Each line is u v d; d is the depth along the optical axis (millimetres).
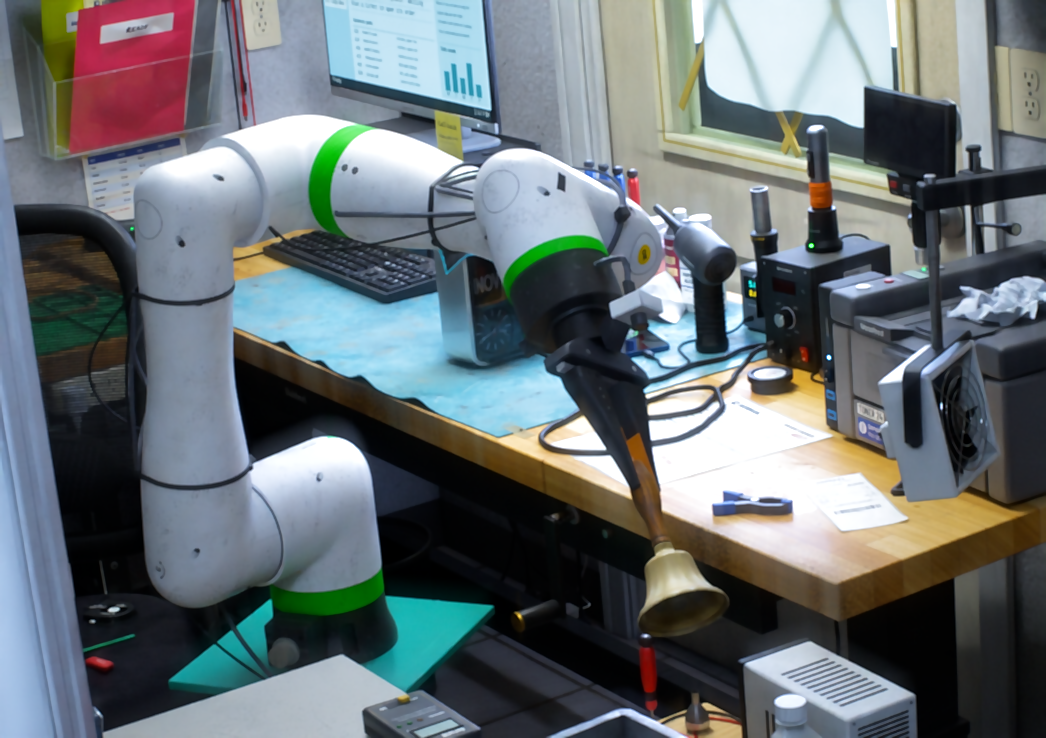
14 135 4293
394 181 2597
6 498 1239
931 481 2427
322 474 2843
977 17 3287
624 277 2283
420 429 3268
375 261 3912
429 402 3250
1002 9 3268
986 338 2703
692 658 4332
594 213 2379
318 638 2862
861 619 2967
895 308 2932
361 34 4094
